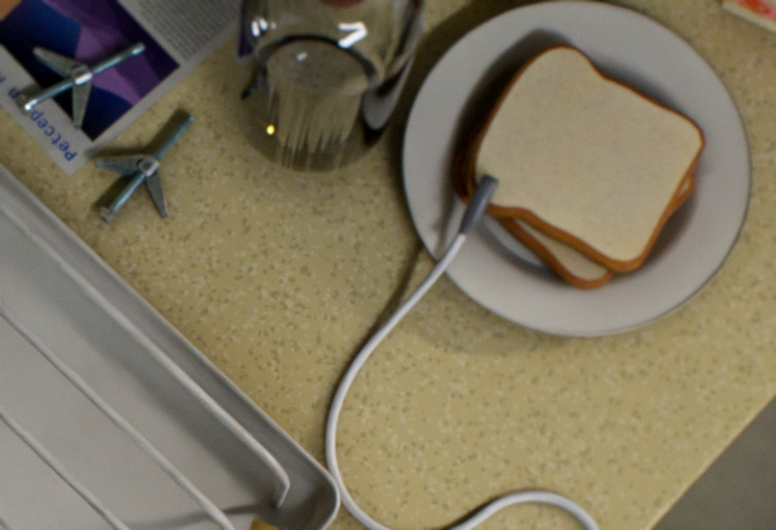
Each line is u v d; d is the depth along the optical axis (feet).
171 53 4.074
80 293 3.970
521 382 3.950
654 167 3.911
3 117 4.051
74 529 3.884
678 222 3.972
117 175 4.028
